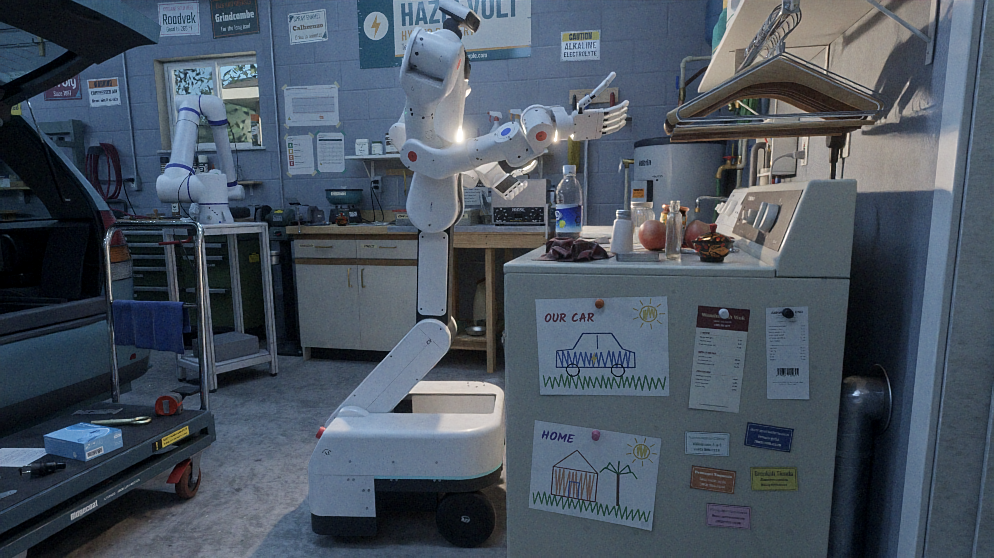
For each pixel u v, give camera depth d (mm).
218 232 3271
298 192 4431
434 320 1875
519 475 1376
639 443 1295
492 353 3624
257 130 4452
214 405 3121
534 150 1594
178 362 3512
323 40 4197
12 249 2678
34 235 2883
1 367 2024
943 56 1039
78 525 1970
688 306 1226
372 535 1805
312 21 4194
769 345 1200
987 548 1016
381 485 1781
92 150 4700
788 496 1238
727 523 1275
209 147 4665
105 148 4636
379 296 3745
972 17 923
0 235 2687
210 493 2177
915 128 1140
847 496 1281
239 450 2551
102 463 1745
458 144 1642
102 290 2549
